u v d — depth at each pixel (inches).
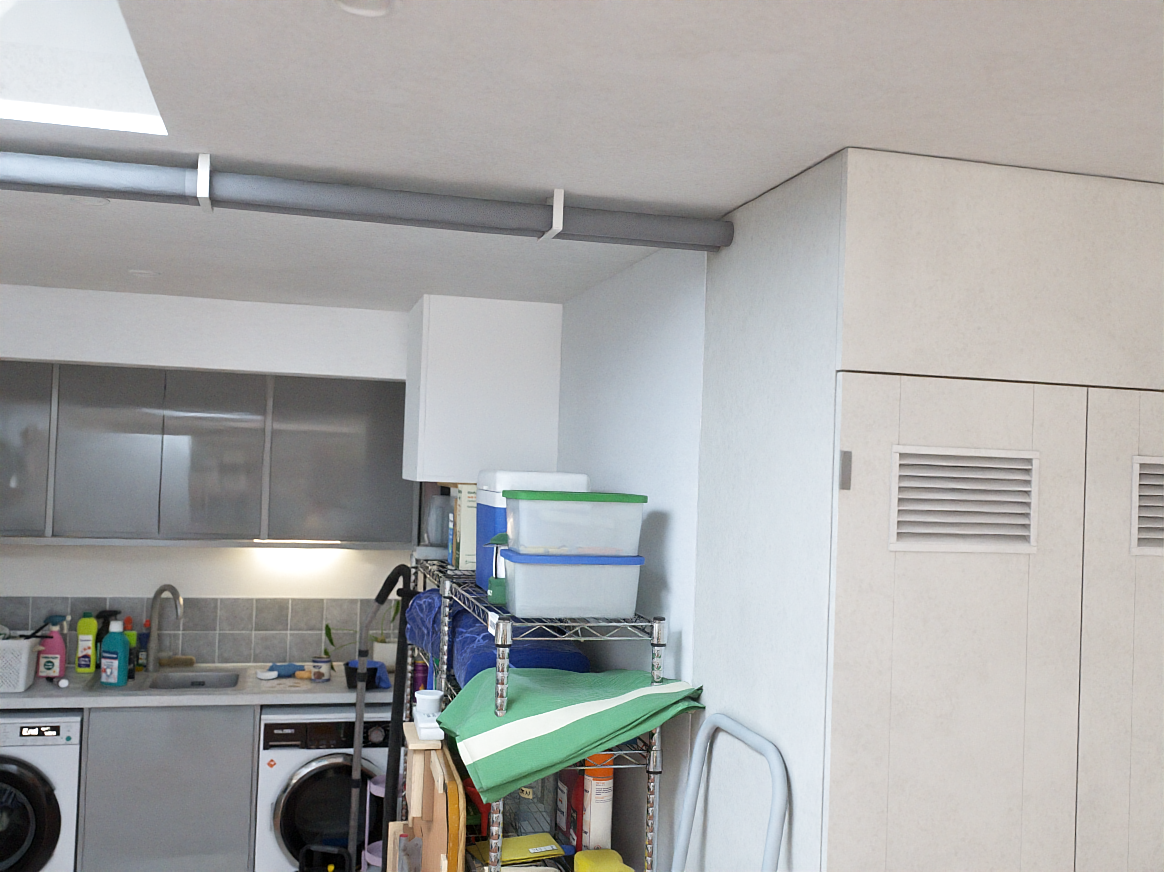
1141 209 73.12
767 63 54.89
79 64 69.74
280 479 183.49
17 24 68.87
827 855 66.96
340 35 53.29
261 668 192.44
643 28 51.11
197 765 169.70
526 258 108.85
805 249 72.96
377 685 178.60
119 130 70.43
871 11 48.33
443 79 58.88
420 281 125.06
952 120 62.54
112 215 95.95
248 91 61.97
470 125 66.71
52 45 69.36
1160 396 73.33
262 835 169.70
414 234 99.32
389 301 141.65
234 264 118.37
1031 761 70.57
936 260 69.26
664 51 53.81
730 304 85.17
